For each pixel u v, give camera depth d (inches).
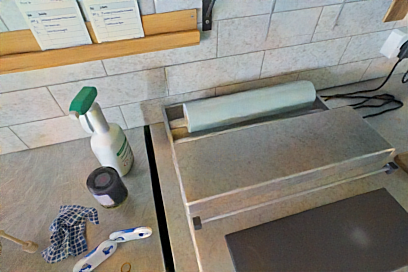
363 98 32.00
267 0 21.52
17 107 22.74
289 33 24.85
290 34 24.98
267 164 19.14
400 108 30.51
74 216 20.61
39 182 24.05
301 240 16.69
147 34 20.64
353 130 21.47
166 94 26.50
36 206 22.29
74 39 19.20
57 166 25.35
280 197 18.50
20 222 21.28
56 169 25.09
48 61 19.27
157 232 20.46
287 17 23.37
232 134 21.42
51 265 18.86
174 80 25.37
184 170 18.91
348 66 31.29
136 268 18.59
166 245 24.41
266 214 18.34
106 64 21.92
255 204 18.16
